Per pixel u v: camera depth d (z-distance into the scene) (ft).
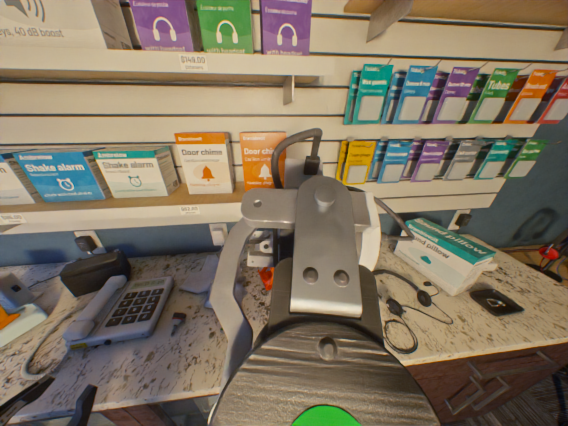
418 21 1.690
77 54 1.048
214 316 1.821
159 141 1.888
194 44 1.312
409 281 2.119
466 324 1.747
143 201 1.645
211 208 1.598
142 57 1.084
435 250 2.117
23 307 1.778
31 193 1.582
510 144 1.973
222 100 1.779
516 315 1.827
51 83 1.611
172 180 1.864
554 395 3.474
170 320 1.785
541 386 3.592
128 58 1.080
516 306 1.884
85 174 1.566
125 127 1.796
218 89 1.734
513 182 2.746
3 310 1.615
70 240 2.392
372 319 0.198
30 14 1.070
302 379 0.169
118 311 1.737
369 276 0.218
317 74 1.220
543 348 1.836
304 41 1.354
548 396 3.462
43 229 2.197
